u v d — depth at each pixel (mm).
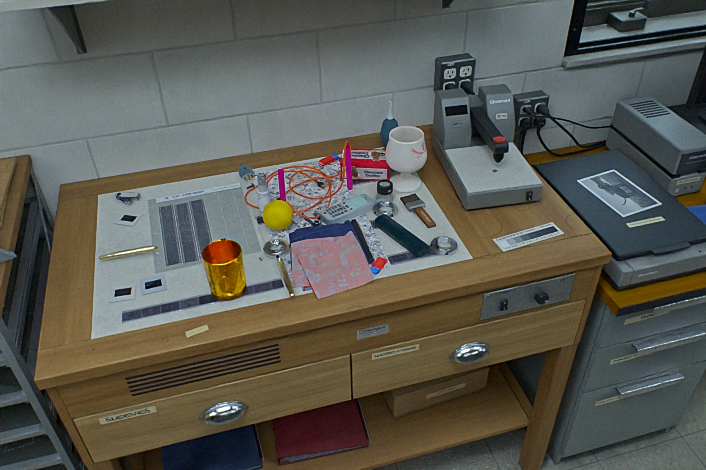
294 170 1676
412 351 1428
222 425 1401
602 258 1404
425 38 1698
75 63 1490
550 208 1534
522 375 2099
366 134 1822
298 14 1565
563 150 2014
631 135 1884
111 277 1376
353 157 1637
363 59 1685
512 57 1808
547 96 1871
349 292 1324
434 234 1467
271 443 1815
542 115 1862
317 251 1401
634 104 1895
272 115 1711
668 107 2015
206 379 1300
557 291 1439
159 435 1363
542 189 1595
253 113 1692
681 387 1874
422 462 2007
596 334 1617
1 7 1134
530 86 1886
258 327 1254
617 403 1826
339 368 1393
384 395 1915
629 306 1488
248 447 1779
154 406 1303
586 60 1858
